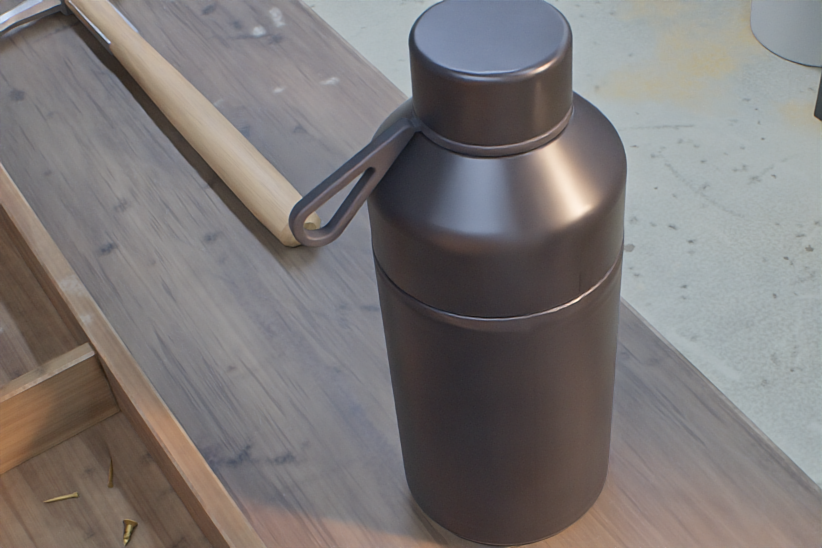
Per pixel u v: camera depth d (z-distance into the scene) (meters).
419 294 0.360
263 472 0.485
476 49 0.318
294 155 0.606
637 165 1.917
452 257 0.341
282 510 0.474
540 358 0.374
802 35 2.031
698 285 1.750
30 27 0.689
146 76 0.627
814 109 1.980
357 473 0.484
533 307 0.356
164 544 0.455
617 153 0.353
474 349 0.369
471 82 0.312
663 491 0.476
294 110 0.630
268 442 0.494
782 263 1.776
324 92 0.639
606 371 0.408
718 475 0.480
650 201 1.863
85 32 0.683
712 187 1.882
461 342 0.368
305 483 0.481
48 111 0.637
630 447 0.489
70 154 0.613
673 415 0.499
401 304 0.371
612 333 0.398
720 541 0.461
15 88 0.652
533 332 0.364
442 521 0.455
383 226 0.351
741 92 2.033
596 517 0.469
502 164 0.331
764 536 0.462
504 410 0.391
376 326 0.532
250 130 0.620
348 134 0.616
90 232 0.576
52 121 0.632
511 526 0.444
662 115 1.995
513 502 0.432
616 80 2.057
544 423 0.401
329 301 0.542
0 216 0.550
